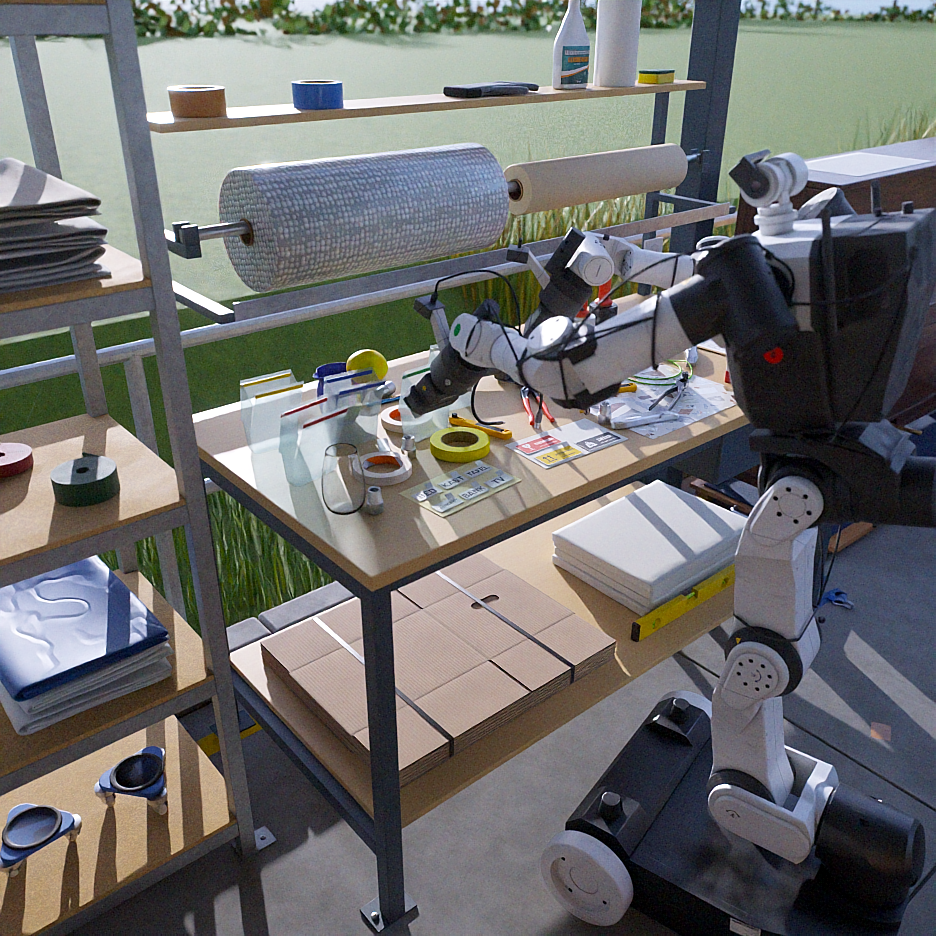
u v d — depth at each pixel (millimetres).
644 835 1886
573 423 2020
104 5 1265
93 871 1868
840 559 3149
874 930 1704
